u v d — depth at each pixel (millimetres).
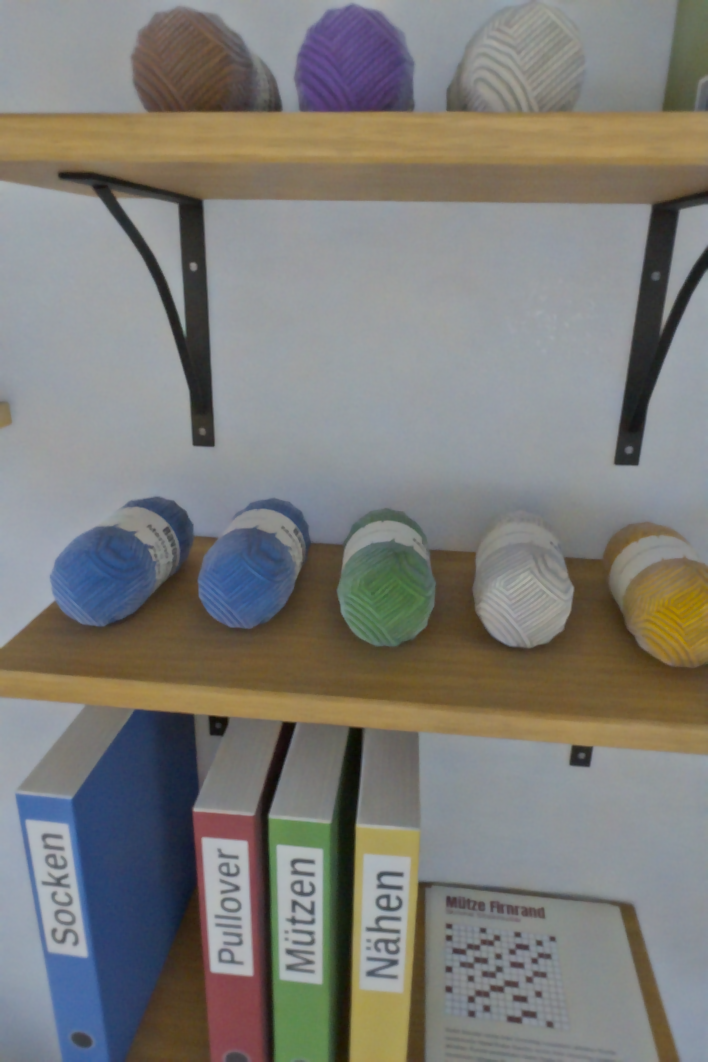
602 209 596
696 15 475
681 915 836
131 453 716
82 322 676
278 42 581
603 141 345
